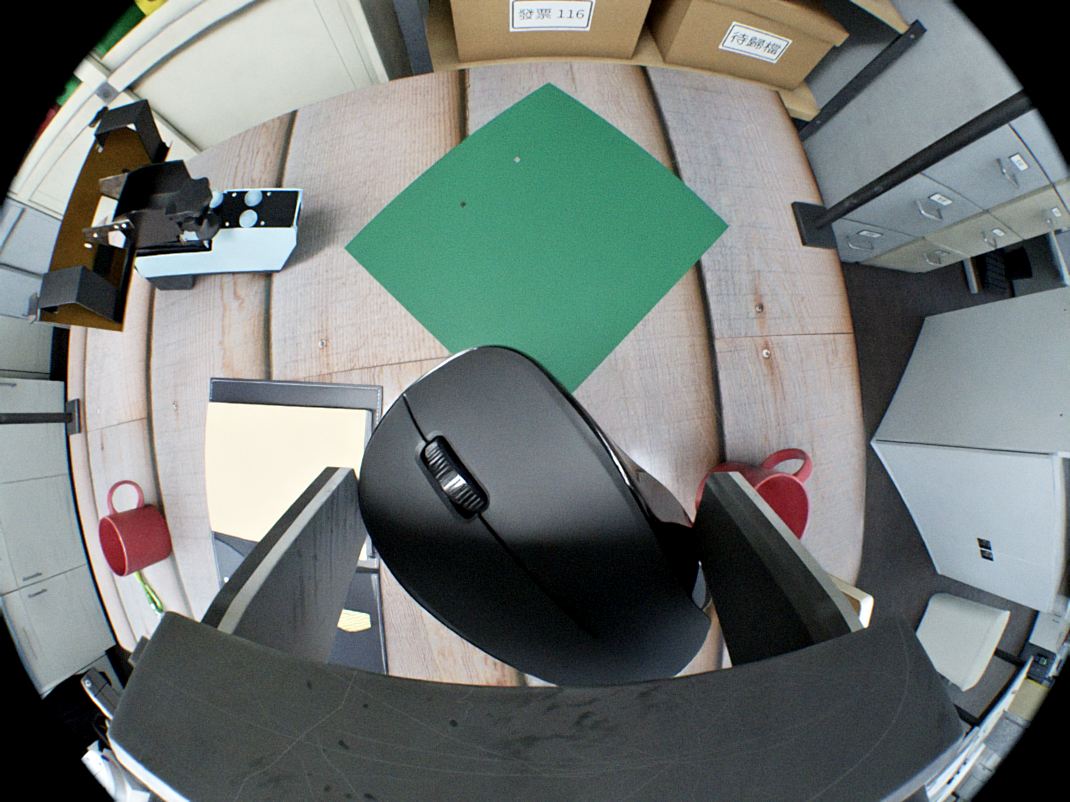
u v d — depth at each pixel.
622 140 0.406
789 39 0.447
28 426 0.628
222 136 0.495
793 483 0.332
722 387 0.414
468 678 0.400
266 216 0.277
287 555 0.060
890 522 1.179
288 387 0.387
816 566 0.058
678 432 0.412
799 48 0.464
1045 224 0.355
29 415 0.231
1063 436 0.336
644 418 0.410
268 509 0.362
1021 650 1.421
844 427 0.424
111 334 0.368
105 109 0.110
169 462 0.378
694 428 0.413
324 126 0.389
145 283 0.373
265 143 0.384
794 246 0.421
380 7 0.389
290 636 0.056
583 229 0.404
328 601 0.073
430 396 0.087
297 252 0.389
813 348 0.422
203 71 0.307
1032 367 0.521
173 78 0.276
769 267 0.418
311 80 0.458
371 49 0.415
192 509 0.381
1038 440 0.434
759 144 0.420
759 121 0.420
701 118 0.415
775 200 0.420
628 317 0.406
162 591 0.374
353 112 0.391
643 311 0.407
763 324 0.417
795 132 0.424
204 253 0.290
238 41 0.289
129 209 0.186
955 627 0.950
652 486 0.093
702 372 0.413
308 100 0.507
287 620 0.056
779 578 0.059
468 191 0.397
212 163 0.378
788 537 0.067
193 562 0.380
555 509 0.076
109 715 0.094
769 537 0.068
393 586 0.396
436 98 0.397
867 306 1.170
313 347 0.391
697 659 0.414
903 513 1.184
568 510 0.076
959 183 0.443
